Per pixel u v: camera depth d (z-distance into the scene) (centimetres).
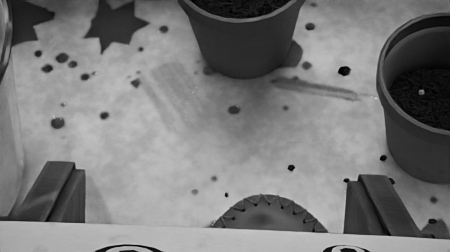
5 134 51.7
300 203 57.1
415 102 55.6
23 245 11.3
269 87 61.4
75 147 59.8
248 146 59.3
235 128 60.0
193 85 61.7
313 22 63.8
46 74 62.7
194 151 59.3
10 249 11.2
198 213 57.1
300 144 59.2
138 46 63.5
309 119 60.0
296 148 59.0
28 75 62.7
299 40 63.1
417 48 56.2
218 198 57.5
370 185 18.5
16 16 65.2
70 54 63.4
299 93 61.0
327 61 62.2
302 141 59.3
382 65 53.9
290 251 11.5
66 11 65.3
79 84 62.2
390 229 16.2
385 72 54.5
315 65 62.1
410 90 55.9
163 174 58.5
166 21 64.4
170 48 63.3
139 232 11.9
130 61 62.9
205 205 57.4
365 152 58.7
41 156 59.6
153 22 64.4
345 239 12.0
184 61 62.7
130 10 65.0
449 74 56.3
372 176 19.1
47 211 16.3
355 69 61.8
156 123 60.4
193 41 63.5
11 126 52.6
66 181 18.2
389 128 55.4
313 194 57.4
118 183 58.4
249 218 56.3
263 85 61.5
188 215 57.1
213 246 11.5
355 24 63.6
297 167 58.4
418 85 56.2
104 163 59.1
